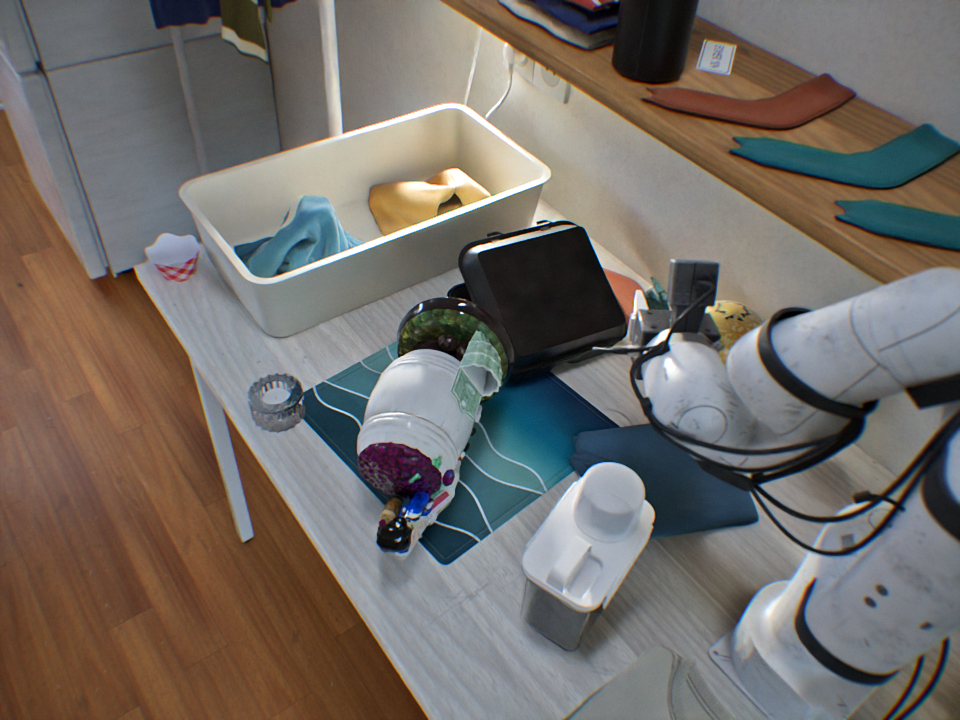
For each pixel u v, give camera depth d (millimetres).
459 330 1029
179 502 1959
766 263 1163
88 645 1701
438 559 986
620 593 970
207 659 1695
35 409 2133
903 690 906
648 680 858
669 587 979
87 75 2076
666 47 909
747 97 932
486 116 1527
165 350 2310
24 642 1698
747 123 880
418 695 875
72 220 2288
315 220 1265
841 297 1082
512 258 1178
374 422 943
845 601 618
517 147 1417
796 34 989
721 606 965
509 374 1096
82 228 2319
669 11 882
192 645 1714
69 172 2200
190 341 1222
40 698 1621
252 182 1346
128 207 2364
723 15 1062
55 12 1946
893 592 577
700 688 864
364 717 1631
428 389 959
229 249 1175
